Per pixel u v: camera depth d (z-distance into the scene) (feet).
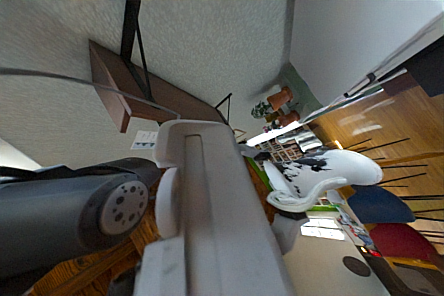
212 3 0.741
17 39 0.612
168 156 0.207
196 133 0.301
